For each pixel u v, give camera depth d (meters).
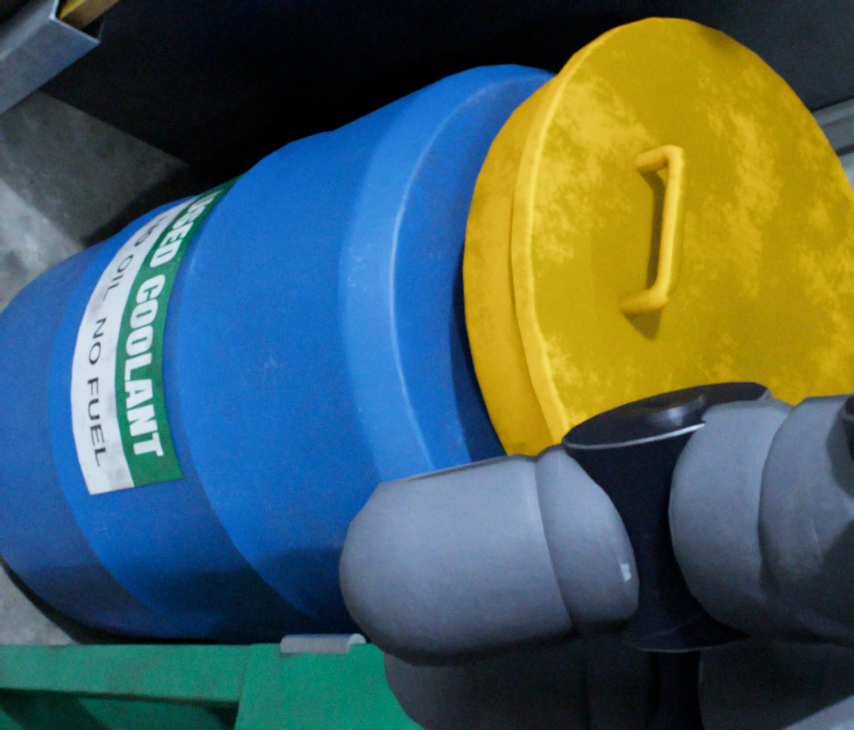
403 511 0.077
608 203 0.811
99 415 1.116
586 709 0.091
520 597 0.074
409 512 0.077
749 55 0.959
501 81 0.969
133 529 1.129
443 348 0.883
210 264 1.023
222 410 0.977
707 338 0.857
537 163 0.786
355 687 0.774
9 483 1.265
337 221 0.898
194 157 1.517
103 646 1.058
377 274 0.867
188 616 1.212
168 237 1.125
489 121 0.950
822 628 0.065
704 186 0.883
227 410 0.972
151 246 1.144
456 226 0.910
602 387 0.782
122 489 1.112
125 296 1.123
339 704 0.780
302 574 1.006
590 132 0.815
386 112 0.970
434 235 0.895
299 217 0.943
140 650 1.011
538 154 0.789
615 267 0.806
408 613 0.076
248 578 1.062
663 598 0.073
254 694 0.848
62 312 1.225
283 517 0.968
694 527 0.068
